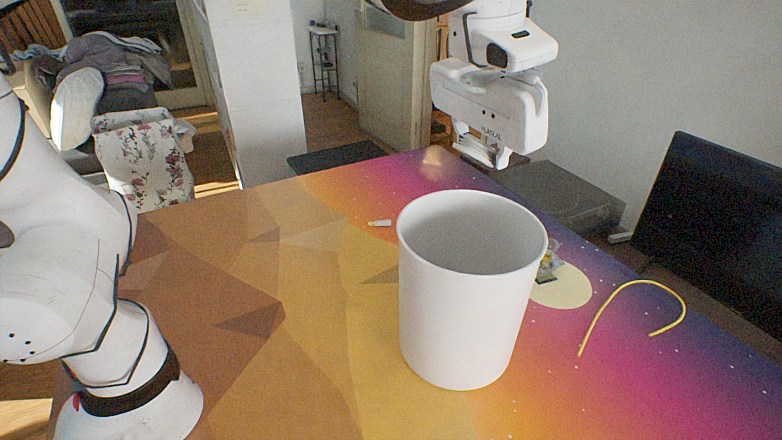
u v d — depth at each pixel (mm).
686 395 681
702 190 1118
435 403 671
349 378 710
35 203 415
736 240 1067
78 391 537
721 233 1098
